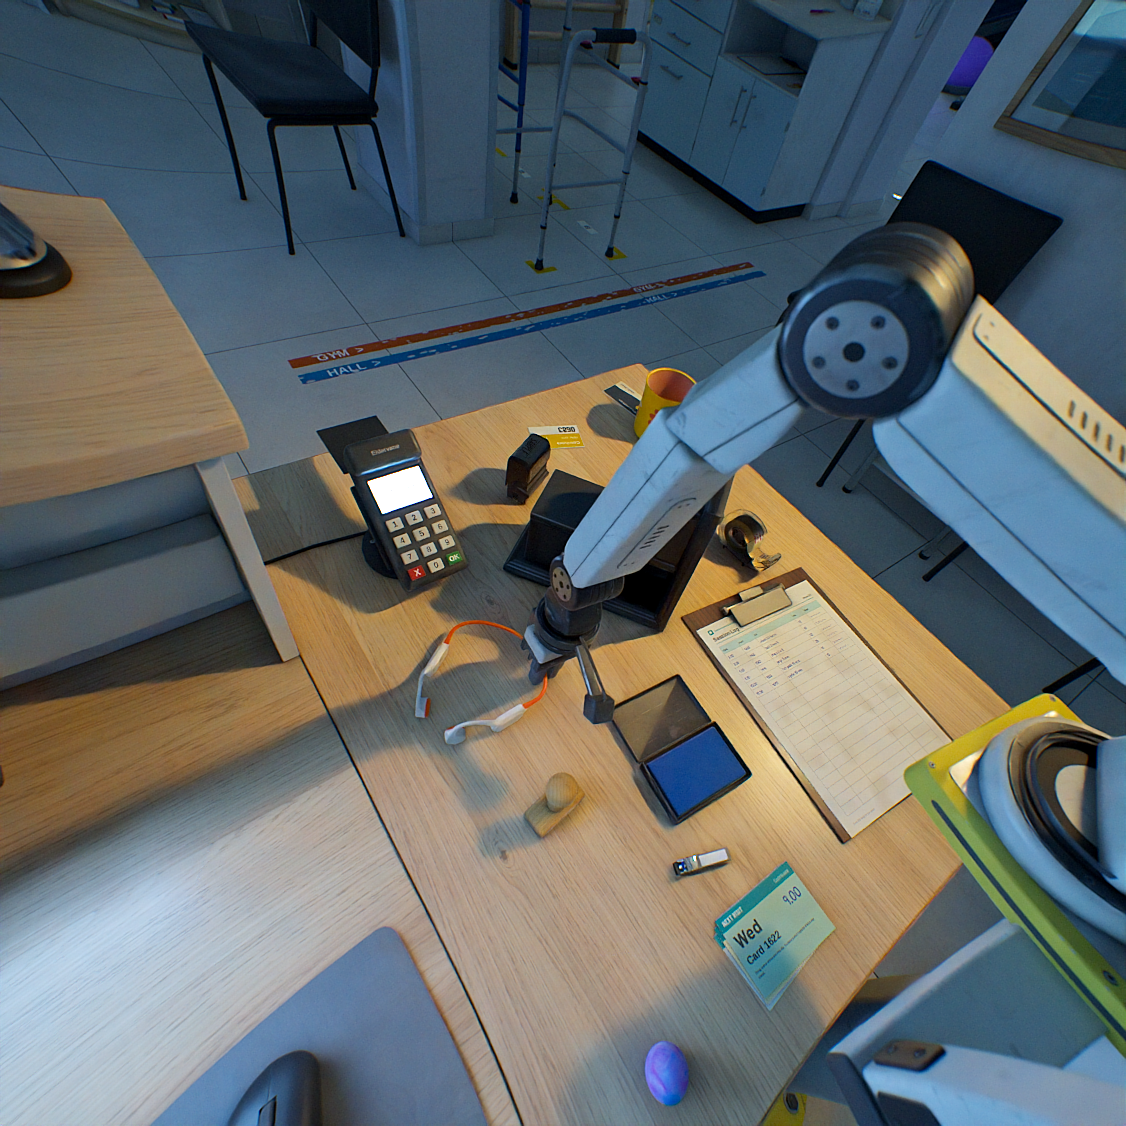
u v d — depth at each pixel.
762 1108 0.546
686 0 3.318
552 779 0.606
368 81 2.534
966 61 5.758
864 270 0.274
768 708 0.774
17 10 3.038
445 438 0.970
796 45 3.391
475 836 0.629
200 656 0.691
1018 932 0.420
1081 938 0.405
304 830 0.606
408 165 2.533
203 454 0.448
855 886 0.667
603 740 0.714
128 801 0.597
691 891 0.635
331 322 2.281
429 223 2.678
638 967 0.586
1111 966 0.400
